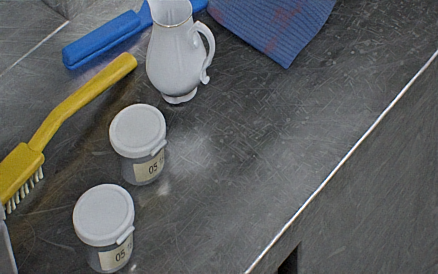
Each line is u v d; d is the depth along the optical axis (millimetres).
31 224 1017
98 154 1082
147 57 1108
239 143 1076
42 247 994
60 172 1067
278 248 986
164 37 1073
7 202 1021
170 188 1037
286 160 1052
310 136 1075
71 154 1085
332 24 1210
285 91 1130
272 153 1062
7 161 1039
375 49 1170
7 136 1114
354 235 1162
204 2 1254
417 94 1148
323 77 1142
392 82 1126
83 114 1130
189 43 1083
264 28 1209
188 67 1087
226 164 1055
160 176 1051
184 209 1015
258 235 982
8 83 1180
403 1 1231
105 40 1200
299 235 1016
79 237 938
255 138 1080
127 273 962
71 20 1259
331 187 1040
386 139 1139
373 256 1239
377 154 1133
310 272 1093
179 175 1049
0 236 732
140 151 1005
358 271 1214
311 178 1031
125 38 1219
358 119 1088
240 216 1002
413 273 1396
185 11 1103
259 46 1186
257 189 1026
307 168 1042
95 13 1264
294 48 1177
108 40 1203
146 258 973
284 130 1085
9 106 1150
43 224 1016
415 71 1136
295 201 1010
